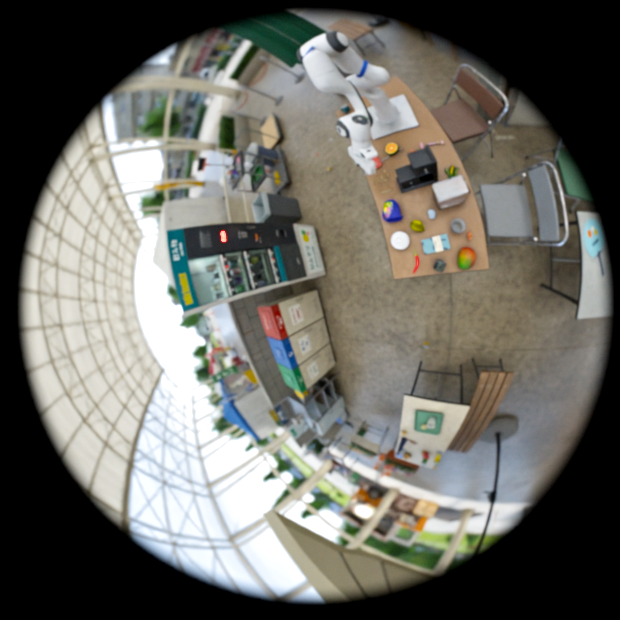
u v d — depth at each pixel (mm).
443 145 359
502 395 569
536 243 234
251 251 1468
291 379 2038
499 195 358
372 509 2901
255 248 1375
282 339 1880
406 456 1189
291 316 1949
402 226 736
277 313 1801
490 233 505
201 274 1481
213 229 1048
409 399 1028
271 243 1475
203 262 1177
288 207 1912
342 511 2959
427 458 880
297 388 2034
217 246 1086
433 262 683
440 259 649
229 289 1199
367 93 272
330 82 169
